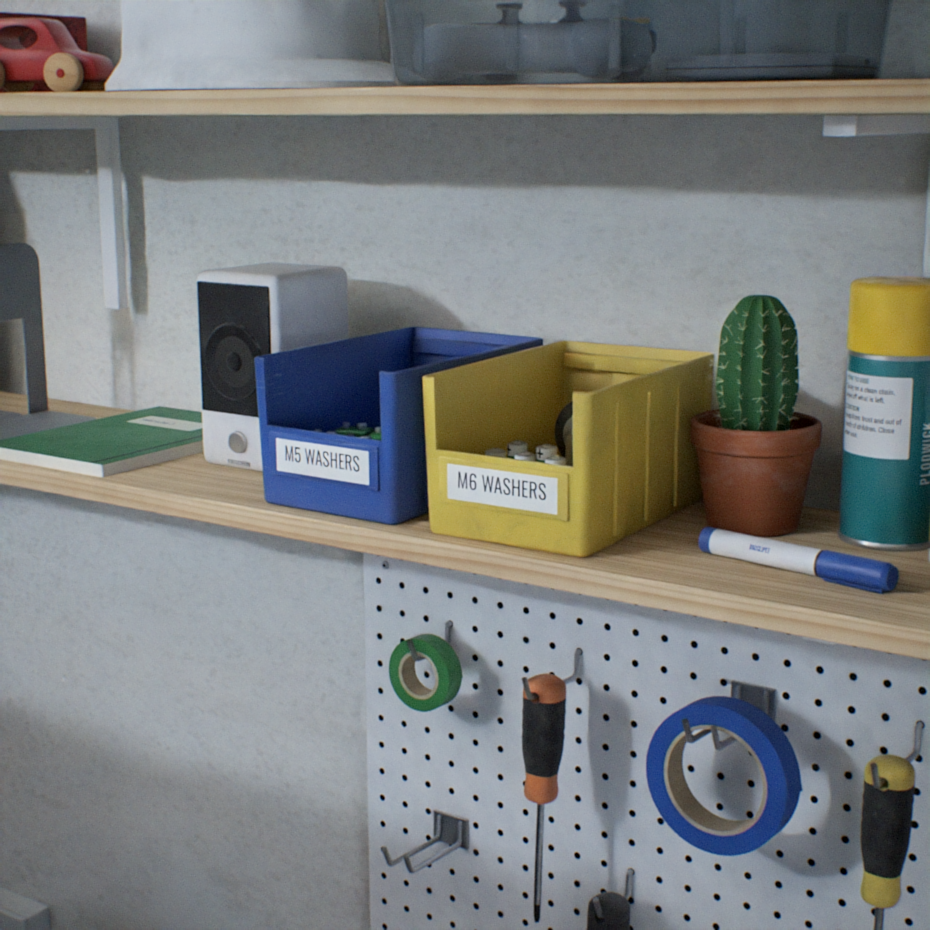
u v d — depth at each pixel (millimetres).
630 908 1289
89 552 1652
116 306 1517
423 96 1011
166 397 1546
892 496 1034
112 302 1519
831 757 1162
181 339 1521
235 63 1134
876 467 1034
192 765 1620
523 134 1264
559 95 955
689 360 1172
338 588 1463
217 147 1451
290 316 1246
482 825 1362
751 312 1059
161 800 1657
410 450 1110
